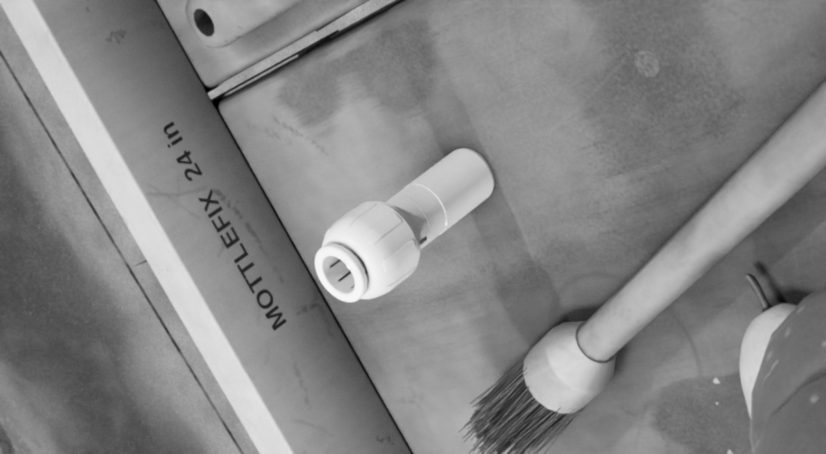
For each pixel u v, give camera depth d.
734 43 0.550
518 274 0.669
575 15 0.587
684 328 0.625
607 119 0.601
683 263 0.579
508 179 0.648
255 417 0.734
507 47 0.615
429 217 0.626
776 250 0.580
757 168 0.542
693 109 0.574
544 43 0.603
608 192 0.618
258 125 0.729
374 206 0.615
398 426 0.769
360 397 0.759
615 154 0.606
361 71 0.671
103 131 0.704
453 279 0.696
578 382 0.633
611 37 0.582
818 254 0.569
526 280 0.668
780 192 0.540
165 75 0.727
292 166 0.728
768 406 0.072
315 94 0.695
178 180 0.721
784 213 0.570
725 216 0.557
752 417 0.075
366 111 0.681
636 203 0.611
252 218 0.741
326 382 0.749
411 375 0.745
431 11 0.631
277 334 0.737
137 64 0.719
